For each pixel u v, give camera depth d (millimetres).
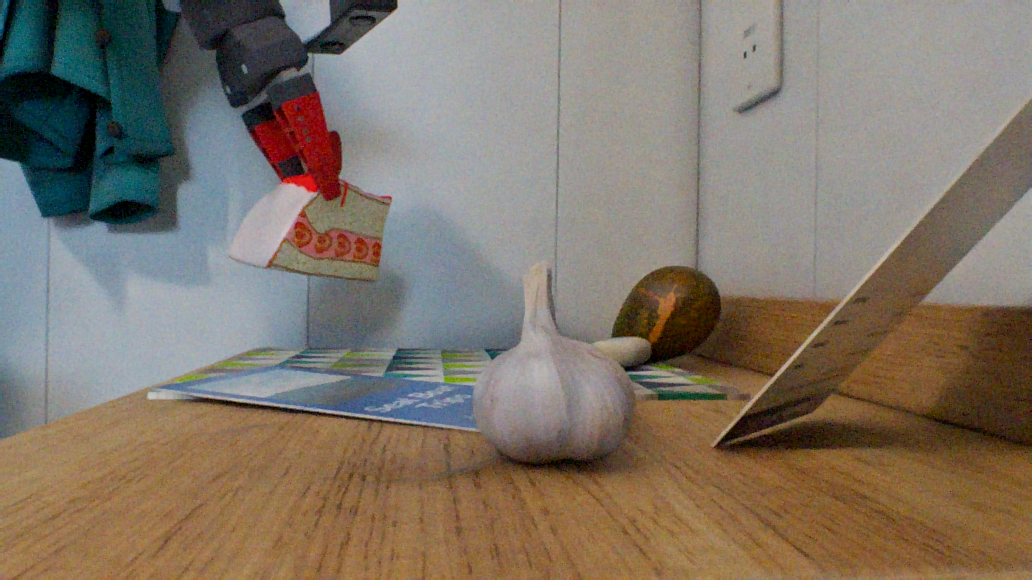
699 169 797
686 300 605
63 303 735
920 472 275
